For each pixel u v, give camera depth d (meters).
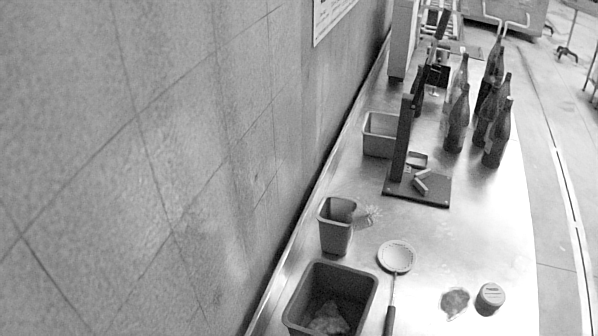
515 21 5.204
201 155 0.609
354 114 1.636
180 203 0.580
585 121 3.656
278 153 0.965
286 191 1.103
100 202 0.404
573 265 2.271
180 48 0.473
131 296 0.498
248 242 0.904
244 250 0.890
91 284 0.412
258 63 0.722
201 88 0.555
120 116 0.402
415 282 1.145
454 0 3.553
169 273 0.590
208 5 0.500
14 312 0.297
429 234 1.276
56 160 0.324
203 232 0.676
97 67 0.343
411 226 1.300
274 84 0.829
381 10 2.053
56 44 0.280
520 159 1.584
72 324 0.386
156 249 0.541
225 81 0.619
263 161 0.880
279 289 1.087
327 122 1.391
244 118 0.729
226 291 0.835
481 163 1.551
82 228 0.383
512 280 1.141
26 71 0.257
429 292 1.119
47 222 0.329
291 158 1.078
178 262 0.611
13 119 0.260
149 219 0.509
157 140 0.485
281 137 0.958
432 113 1.815
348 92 1.639
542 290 2.145
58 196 0.338
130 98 0.410
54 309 0.354
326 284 1.083
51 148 0.314
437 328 1.036
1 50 0.223
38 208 0.314
